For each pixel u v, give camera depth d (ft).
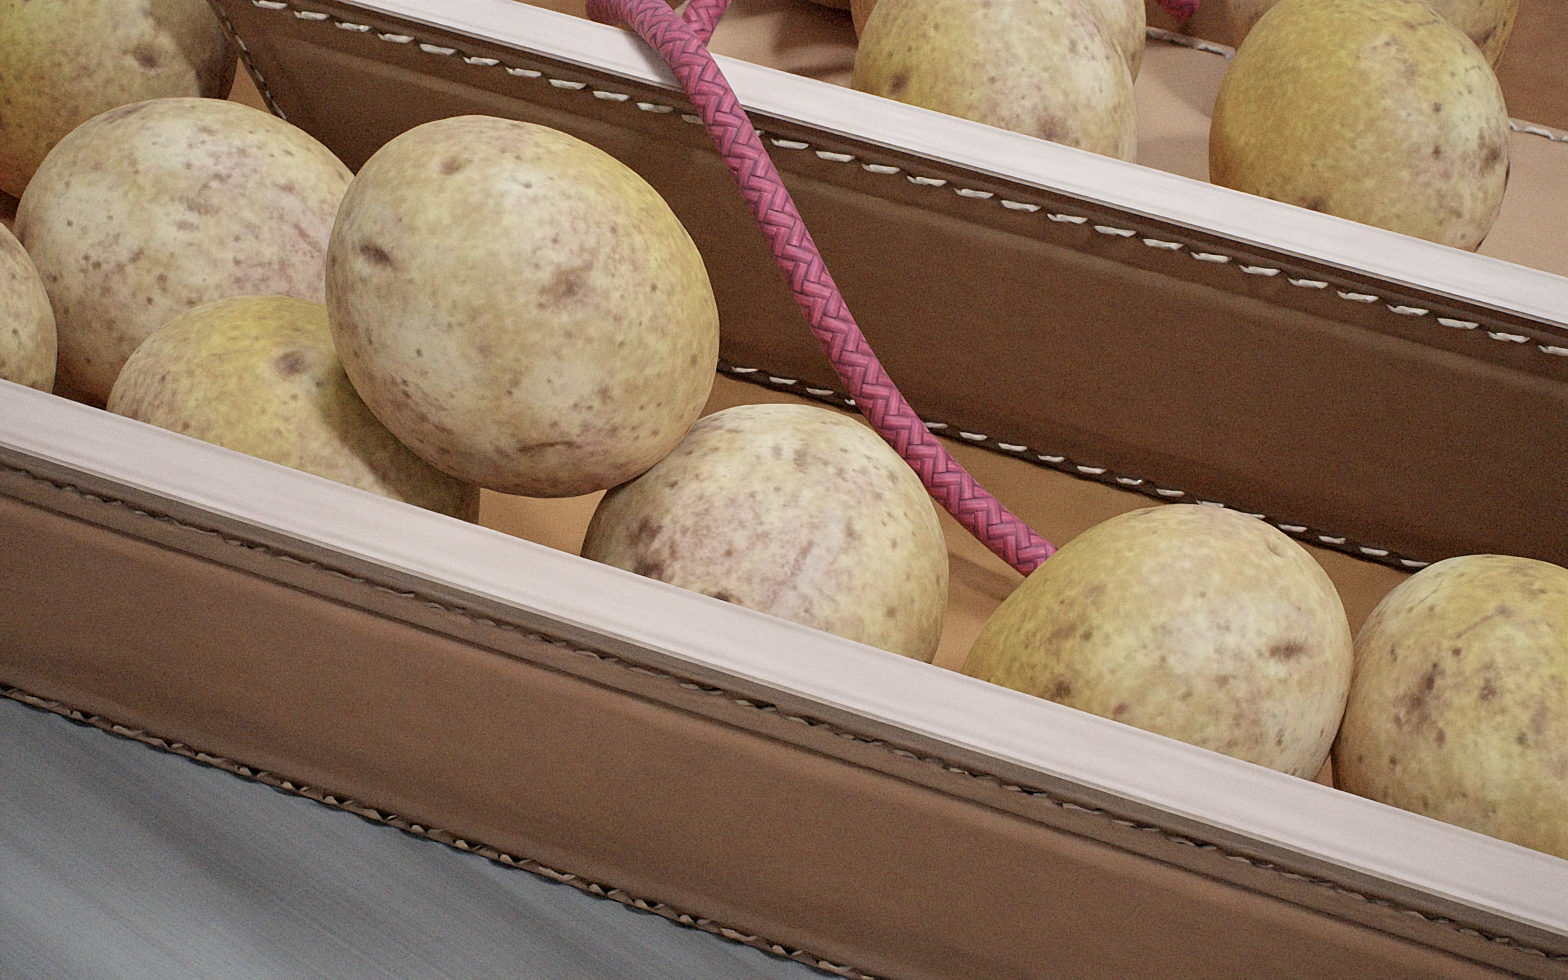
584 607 1.219
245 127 1.462
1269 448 1.470
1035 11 1.538
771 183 1.429
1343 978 1.178
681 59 1.451
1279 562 1.245
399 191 1.264
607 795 1.271
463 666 1.252
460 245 1.249
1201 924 1.188
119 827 1.331
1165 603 1.225
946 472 1.429
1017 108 1.524
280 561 1.258
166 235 1.438
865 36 1.572
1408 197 1.537
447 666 1.256
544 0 1.704
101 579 1.304
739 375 1.572
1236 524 1.254
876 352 1.523
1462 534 1.461
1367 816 1.159
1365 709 1.255
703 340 1.294
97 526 1.288
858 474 1.310
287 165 1.456
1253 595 1.232
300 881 1.315
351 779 1.333
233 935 1.287
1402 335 1.401
